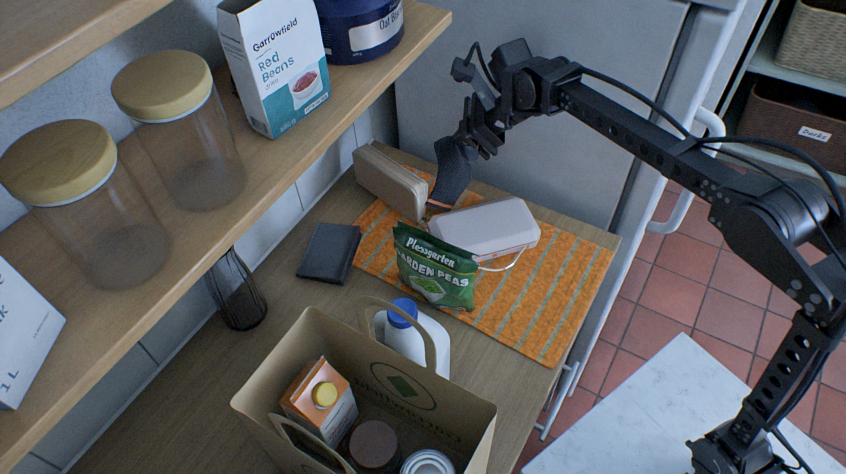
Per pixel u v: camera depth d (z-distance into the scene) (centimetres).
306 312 75.7
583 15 88.8
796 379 63.4
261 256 111.6
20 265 62.4
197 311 101.0
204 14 78.6
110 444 90.1
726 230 60.6
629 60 90.0
